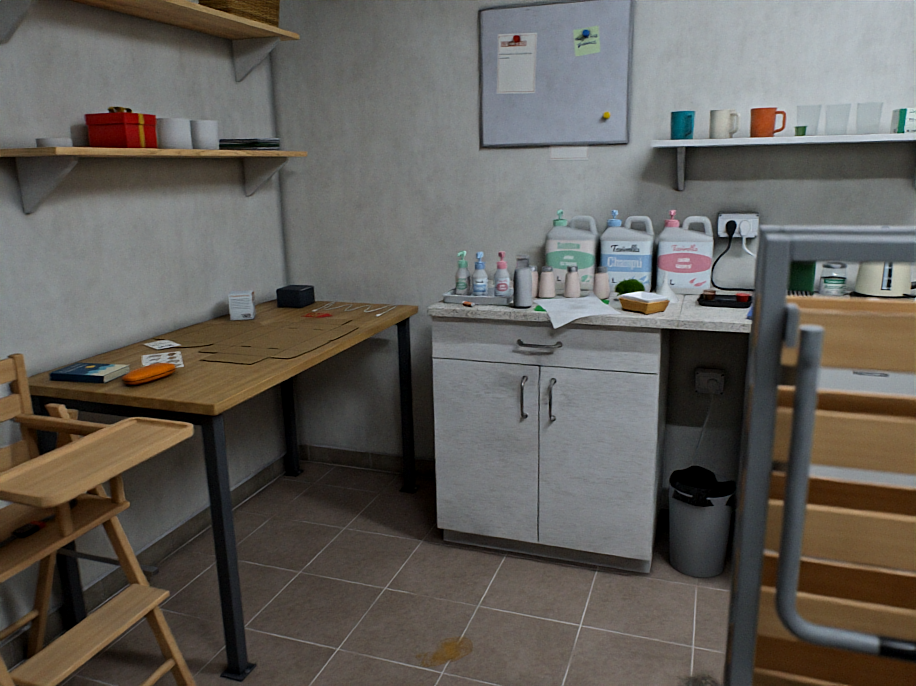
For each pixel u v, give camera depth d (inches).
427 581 95.19
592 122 104.00
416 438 126.36
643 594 91.38
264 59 117.62
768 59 95.13
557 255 103.41
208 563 100.63
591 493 93.48
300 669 78.99
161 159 97.28
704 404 108.35
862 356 30.04
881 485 34.20
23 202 78.07
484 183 111.74
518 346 92.14
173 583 95.93
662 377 95.12
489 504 98.87
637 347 87.09
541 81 105.03
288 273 127.25
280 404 128.26
